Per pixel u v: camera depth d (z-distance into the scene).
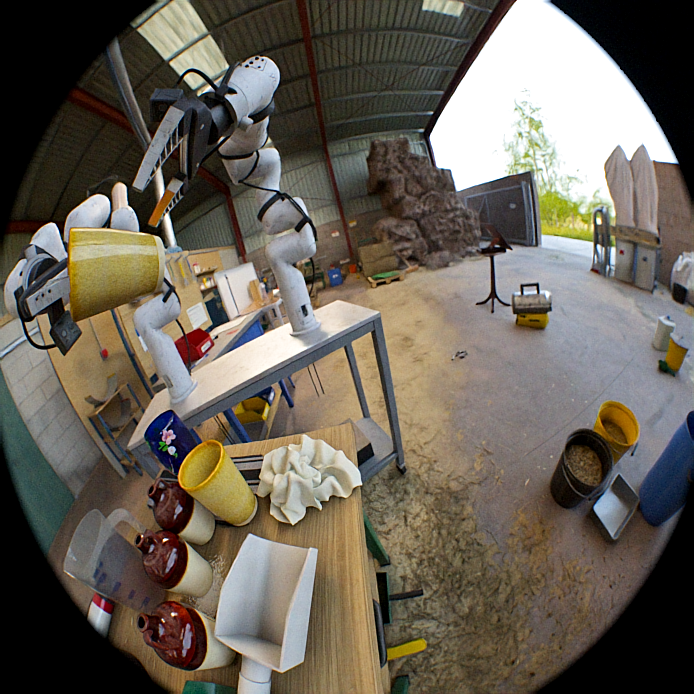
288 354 0.612
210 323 1.537
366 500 0.986
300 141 6.405
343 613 0.123
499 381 1.398
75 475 0.892
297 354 0.601
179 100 0.077
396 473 1.083
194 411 0.477
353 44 2.504
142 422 0.472
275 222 0.595
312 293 4.709
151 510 0.235
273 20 1.336
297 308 0.696
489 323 2.153
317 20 1.612
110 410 1.335
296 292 0.678
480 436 1.091
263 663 0.051
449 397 1.457
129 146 2.276
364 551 0.191
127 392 1.664
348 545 0.194
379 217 8.223
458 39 1.938
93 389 1.145
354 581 0.155
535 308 1.687
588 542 0.298
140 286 0.137
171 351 0.525
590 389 0.905
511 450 0.921
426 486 0.958
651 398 0.449
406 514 0.860
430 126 6.260
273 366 0.573
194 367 0.855
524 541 0.509
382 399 1.662
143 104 1.559
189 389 0.570
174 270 1.148
